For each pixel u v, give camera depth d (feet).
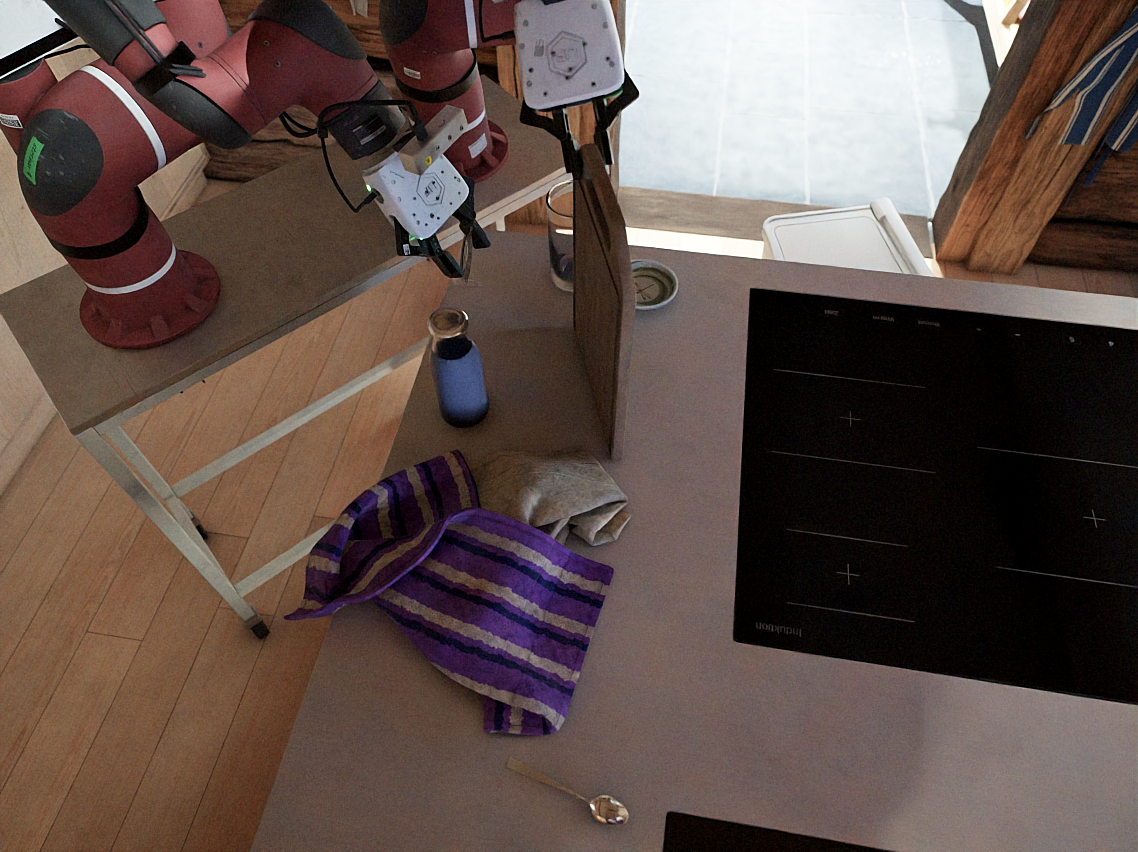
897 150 9.100
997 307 3.639
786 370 3.438
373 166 3.070
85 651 5.829
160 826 5.163
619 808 2.438
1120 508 3.040
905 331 3.559
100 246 3.537
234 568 6.195
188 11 3.190
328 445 6.846
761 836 2.409
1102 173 7.103
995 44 9.130
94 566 6.216
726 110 9.569
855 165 8.953
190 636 5.886
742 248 8.201
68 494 6.589
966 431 3.248
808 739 2.569
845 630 2.774
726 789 2.486
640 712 2.621
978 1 10.942
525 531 2.834
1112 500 3.060
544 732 2.572
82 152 3.074
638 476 3.139
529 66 2.557
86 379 3.853
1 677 5.726
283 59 2.750
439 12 3.694
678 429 3.266
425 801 2.473
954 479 3.119
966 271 7.983
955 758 2.533
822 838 2.408
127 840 5.119
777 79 9.929
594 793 2.482
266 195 4.624
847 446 3.211
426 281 7.965
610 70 2.522
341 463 6.740
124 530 6.393
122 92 3.114
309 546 5.567
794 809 2.452
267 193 4.634
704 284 3.738
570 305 3.668
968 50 10.257
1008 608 2.815
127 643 5.860
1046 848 2.387
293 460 6.761
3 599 6.066
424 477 3.074
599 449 3.213
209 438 6.898
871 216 5.708
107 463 3.949
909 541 2.967
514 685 2.599
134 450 5.321
